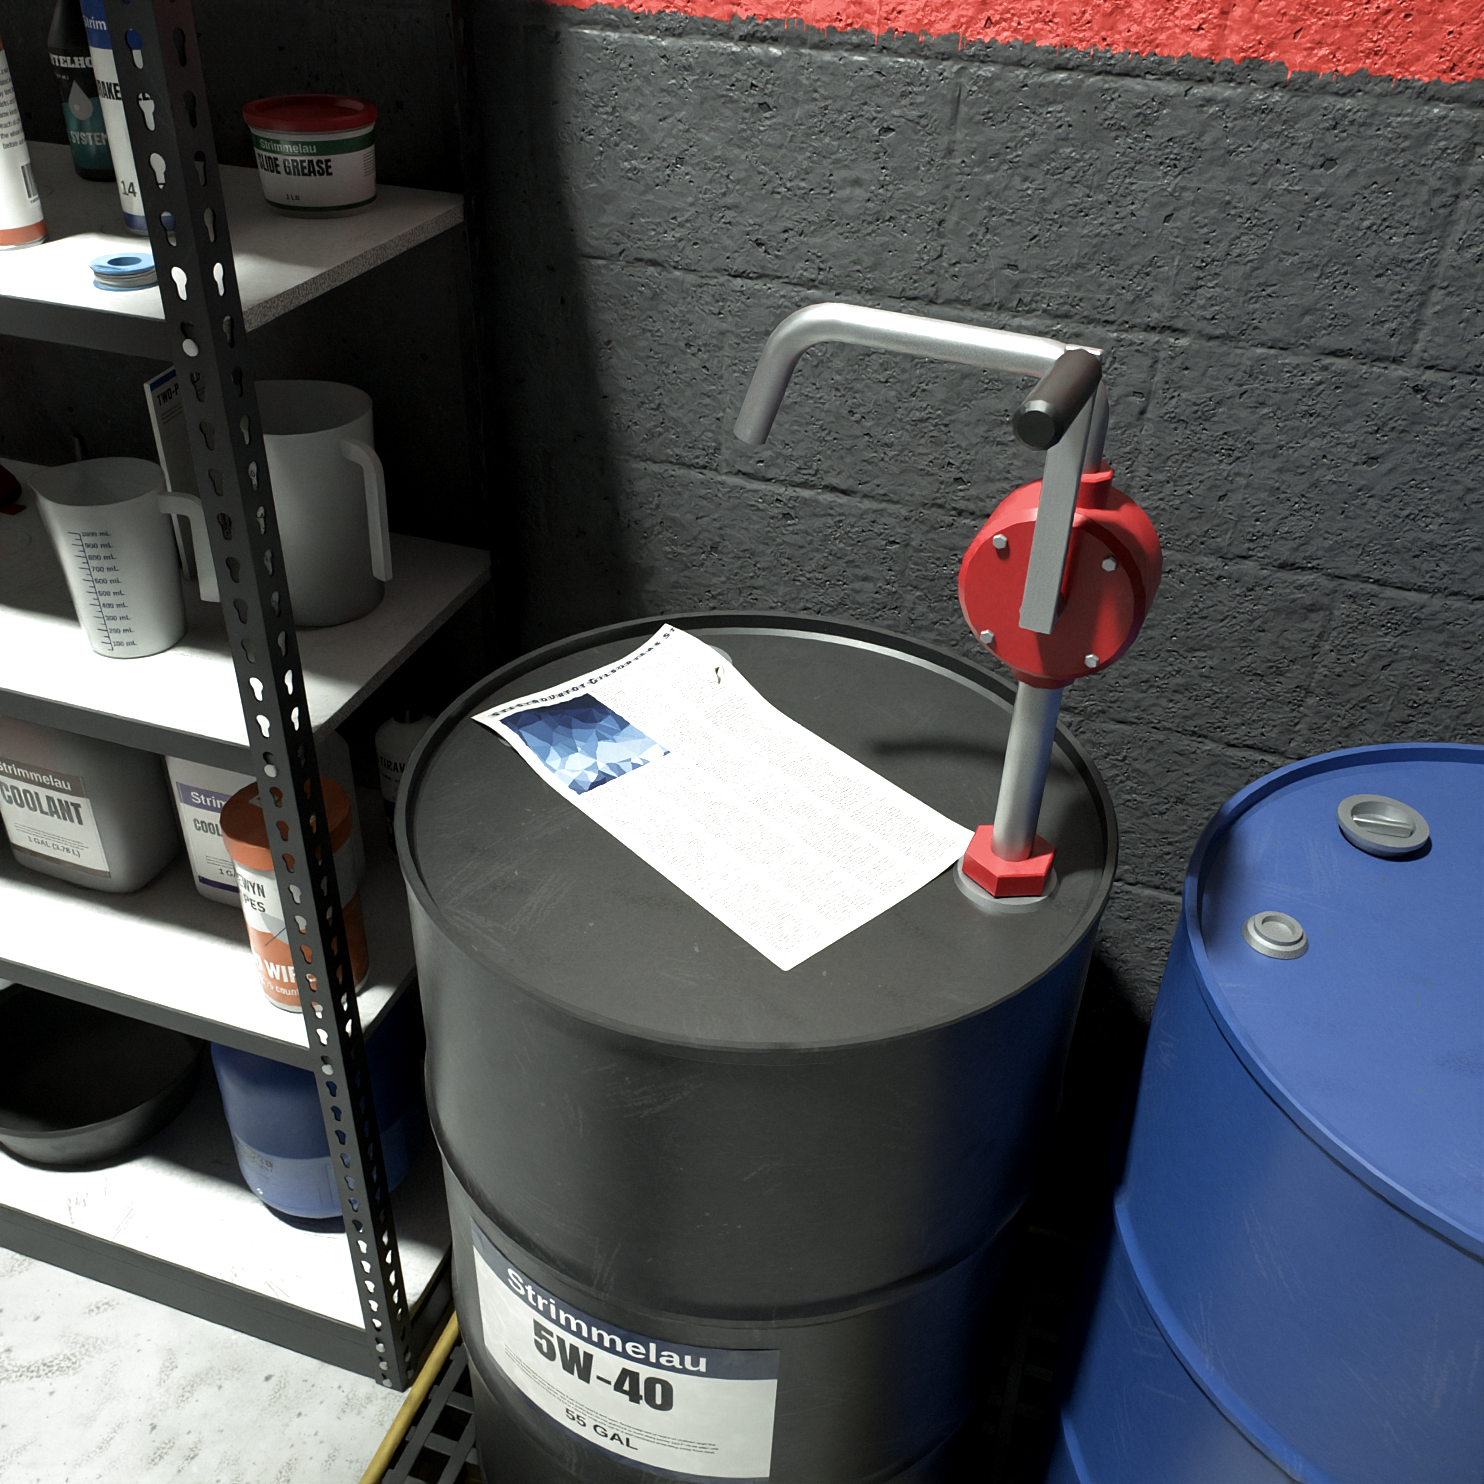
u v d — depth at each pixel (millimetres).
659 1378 1145
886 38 1193
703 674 1292
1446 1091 931
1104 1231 1236
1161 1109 1081
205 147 976
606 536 1548
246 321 1062
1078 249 1234
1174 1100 1052
